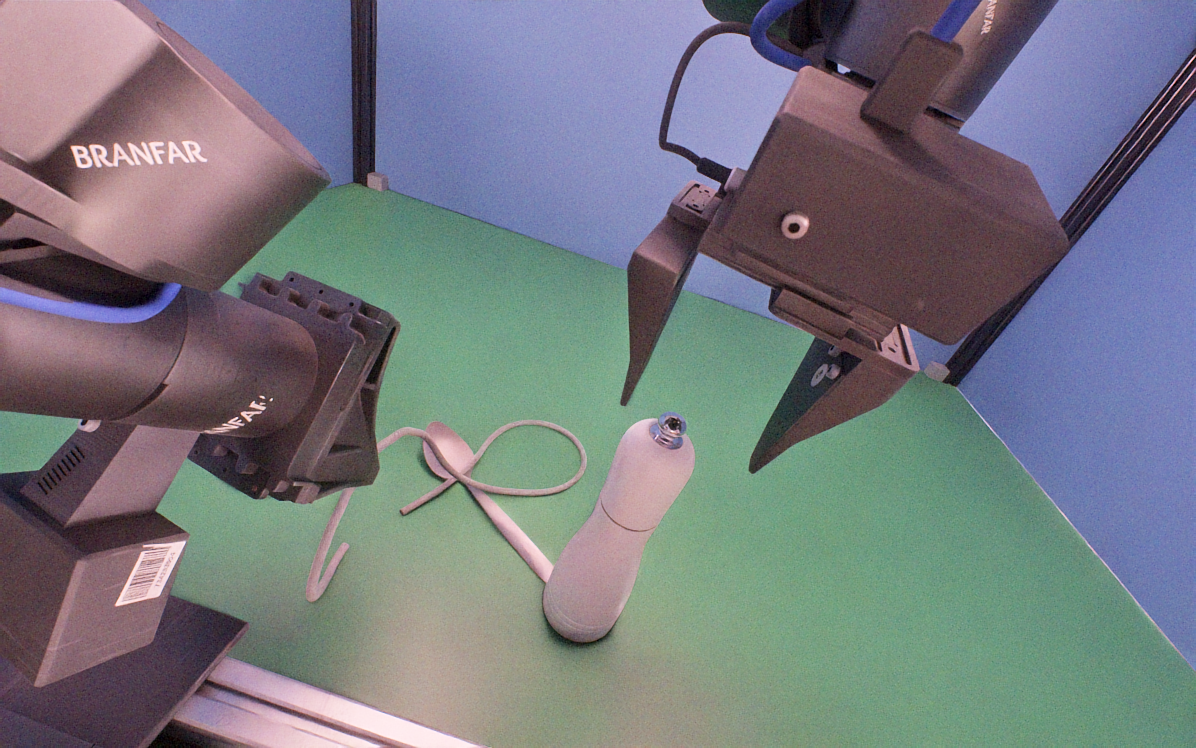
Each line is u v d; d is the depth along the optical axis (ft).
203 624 0.846
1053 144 2.494
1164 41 2.230
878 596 1.488
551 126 2.877
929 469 2.198
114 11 0.360
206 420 0.595
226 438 0.708
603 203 3.049
